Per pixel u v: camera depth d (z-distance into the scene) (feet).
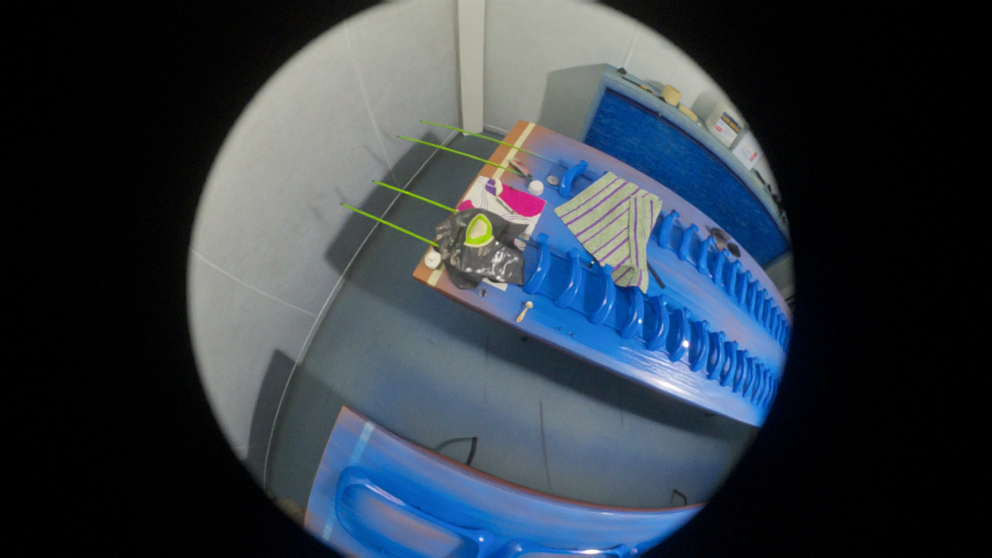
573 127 5.068
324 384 3.918
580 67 3.567
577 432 3.907
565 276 2.158
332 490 1.408
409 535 1.336
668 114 2.876
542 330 1.992
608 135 4.132
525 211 2.361
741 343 2.016
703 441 3.726
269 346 3.042
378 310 4.459
